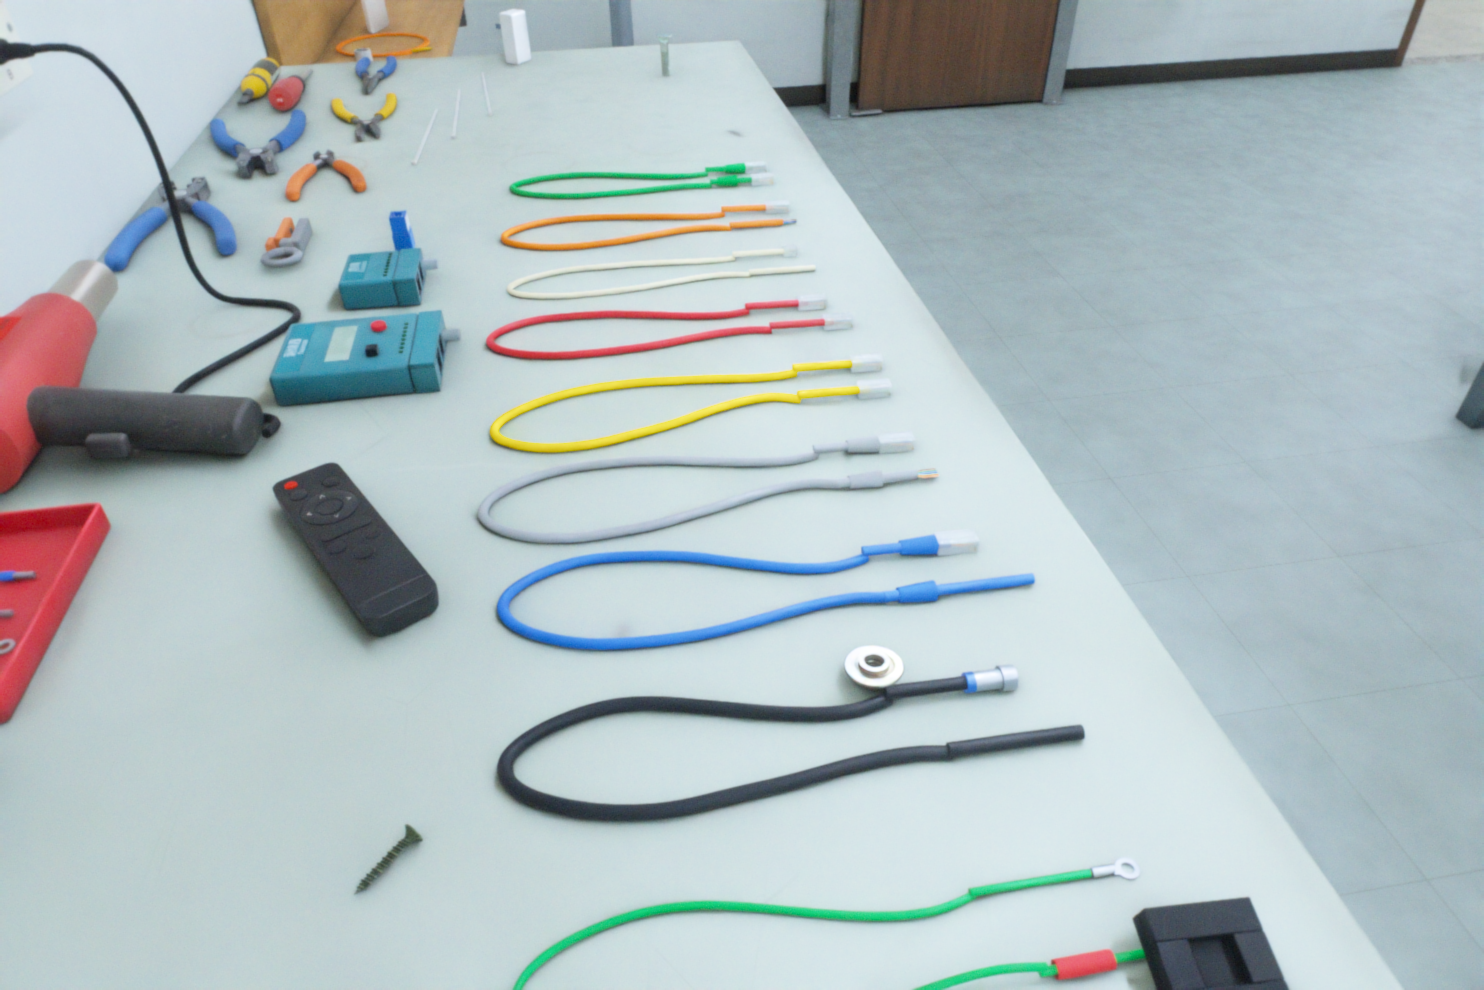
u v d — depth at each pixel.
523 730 0.455
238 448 0.618
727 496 0.592
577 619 0.512
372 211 0.958
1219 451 2.074
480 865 0.401
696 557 0.542
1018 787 0.427
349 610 0.519
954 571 0.537
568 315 0.770
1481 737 1.482
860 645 0.494
